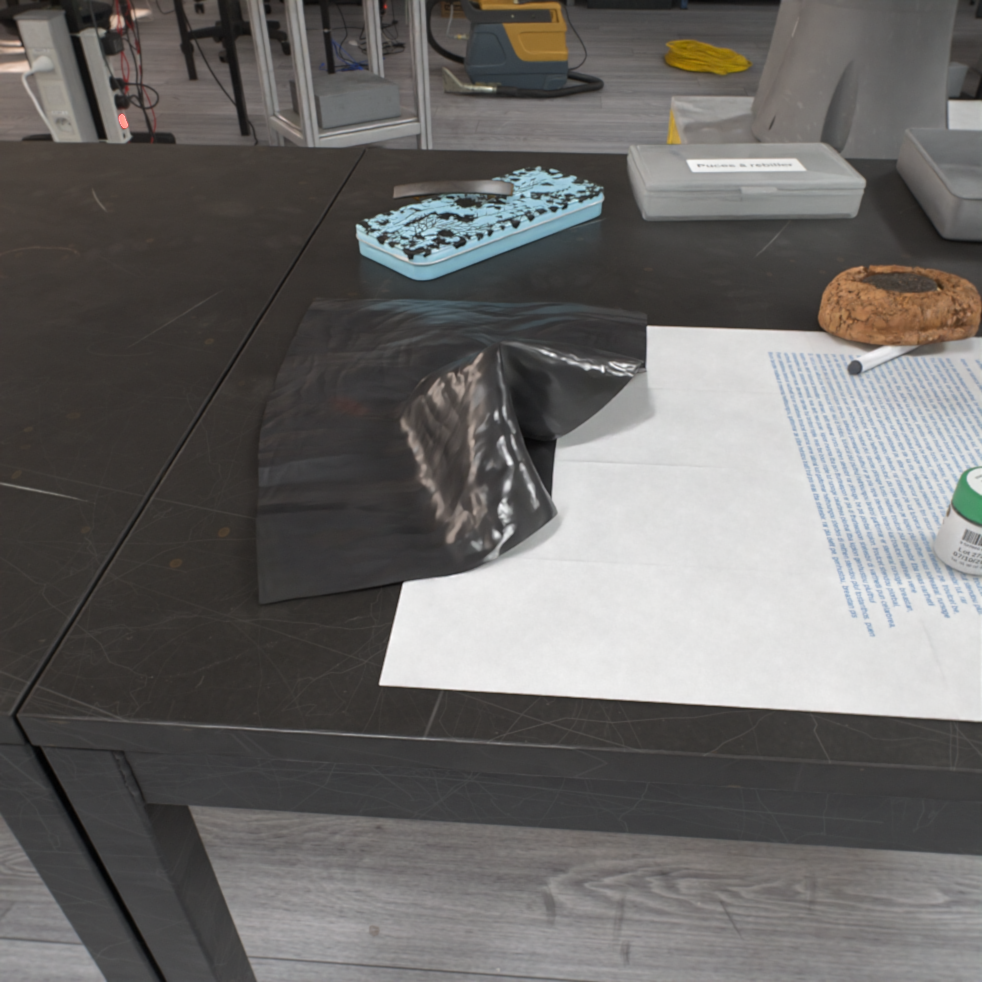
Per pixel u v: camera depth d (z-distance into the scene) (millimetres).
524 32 3696
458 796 339
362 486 424
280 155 825
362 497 414
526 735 315
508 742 312
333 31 4849
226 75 4085
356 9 5351
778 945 989
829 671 336
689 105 1263
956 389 496
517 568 381
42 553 391
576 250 651
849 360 521
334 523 392
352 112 2923
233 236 673
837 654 343
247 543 396
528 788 333
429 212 656
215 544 395
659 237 670
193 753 329
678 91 3853
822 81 1040
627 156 821
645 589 371
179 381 506
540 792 334
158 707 325
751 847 1081
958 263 632
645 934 998
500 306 575
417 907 1023
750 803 328
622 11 5290
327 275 618
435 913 1017
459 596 368
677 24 4986
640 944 990
